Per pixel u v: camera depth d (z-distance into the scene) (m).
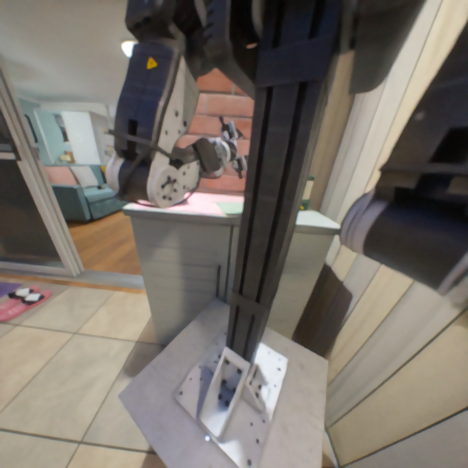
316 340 0.777
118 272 1.457
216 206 0.609
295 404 0.372
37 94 3.750
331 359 0.652
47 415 0.607
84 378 0.730
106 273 1.420
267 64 0.130
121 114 0.171
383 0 0.075
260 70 0.135
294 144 0.150
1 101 0.789
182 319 0.772
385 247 0.109
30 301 1.023
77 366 0.770
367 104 0.573
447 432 0.289
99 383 0.720
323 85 0.120
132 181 0.191
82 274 1.378
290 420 0.346
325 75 0.114
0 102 0.786
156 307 0.743
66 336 0.895
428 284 0.096
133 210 0.518
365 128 0.578
